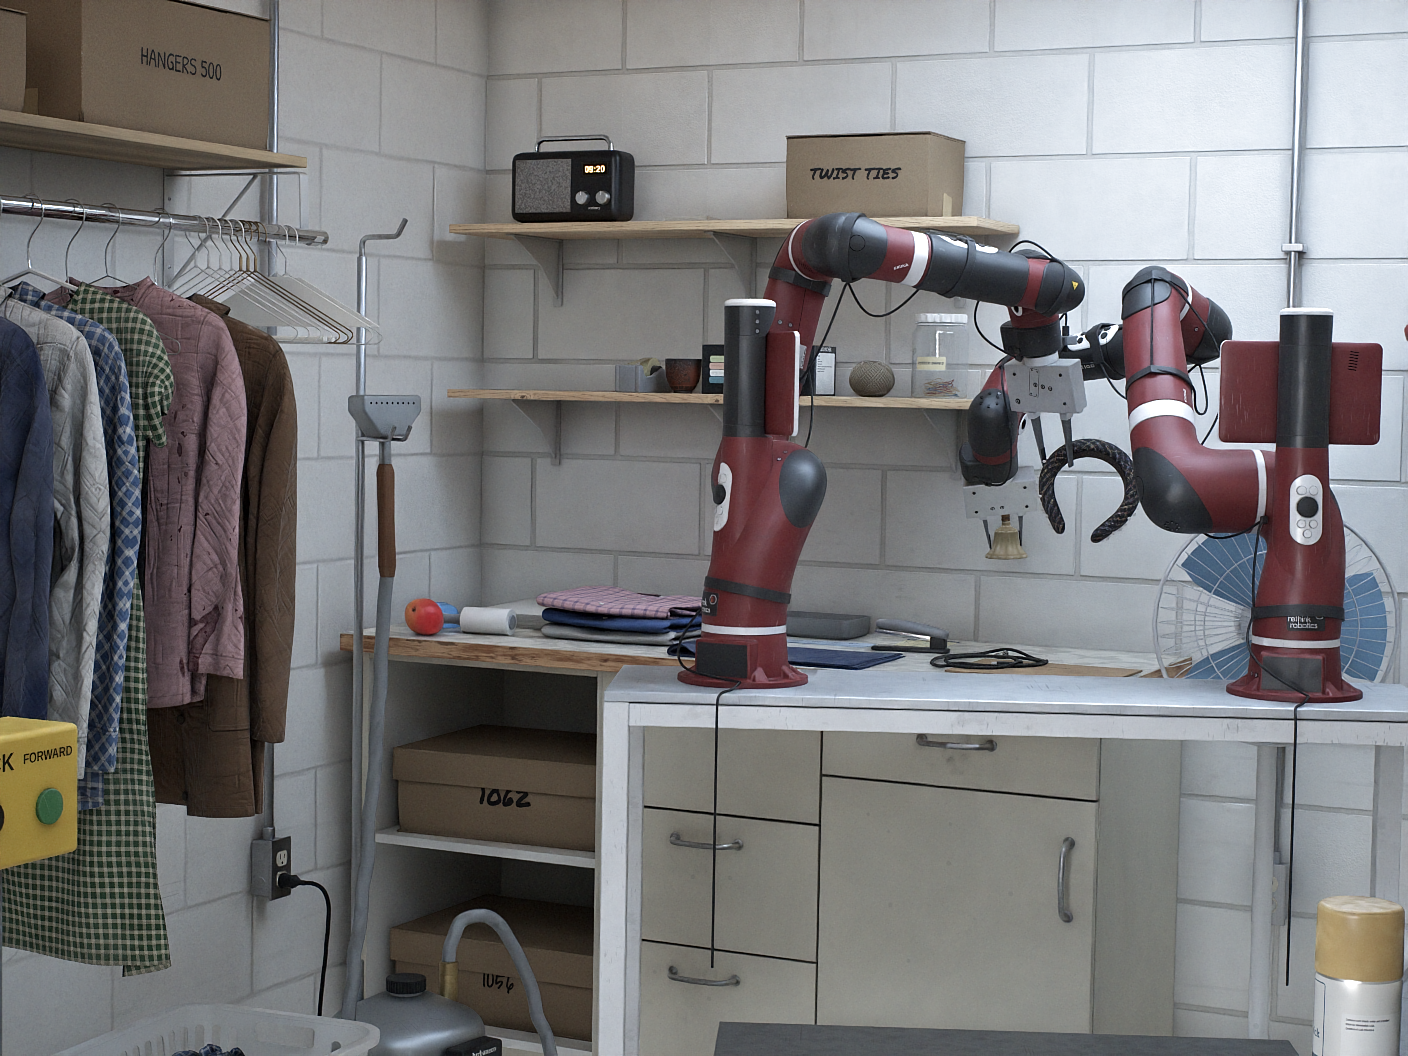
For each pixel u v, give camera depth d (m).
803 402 4.581
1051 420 4.627
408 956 4.758
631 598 4.761
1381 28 4.318
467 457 5.142
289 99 4.510
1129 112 4.531
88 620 3.208
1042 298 3.956
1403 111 4.308
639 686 3.722
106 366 3.270
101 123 3.670
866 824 4.230
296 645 4.606
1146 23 4.508
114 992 4.163
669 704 3.657
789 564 3.760
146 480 3.502
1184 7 4.474
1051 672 4.184
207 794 3.671
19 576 3.136
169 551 3.551
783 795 4.299
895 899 4.212
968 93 4.670
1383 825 3.907
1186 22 4.474
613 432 5.053
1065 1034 3.919
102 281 4.055
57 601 3.237
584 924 4.835
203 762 3.677
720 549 3.768
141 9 3.734
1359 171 4.348
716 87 4.909
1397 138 4.315
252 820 4.503
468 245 5.108
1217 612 4.501
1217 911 4.528
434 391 5.012
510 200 5.137
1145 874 4.344
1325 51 4.364
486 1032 4.643
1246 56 4.429
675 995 4.416
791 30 4.829
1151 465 3.807
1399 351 4.332
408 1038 4.199
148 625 3.583
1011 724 3.628
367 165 4.753
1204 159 4.472
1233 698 3.705
